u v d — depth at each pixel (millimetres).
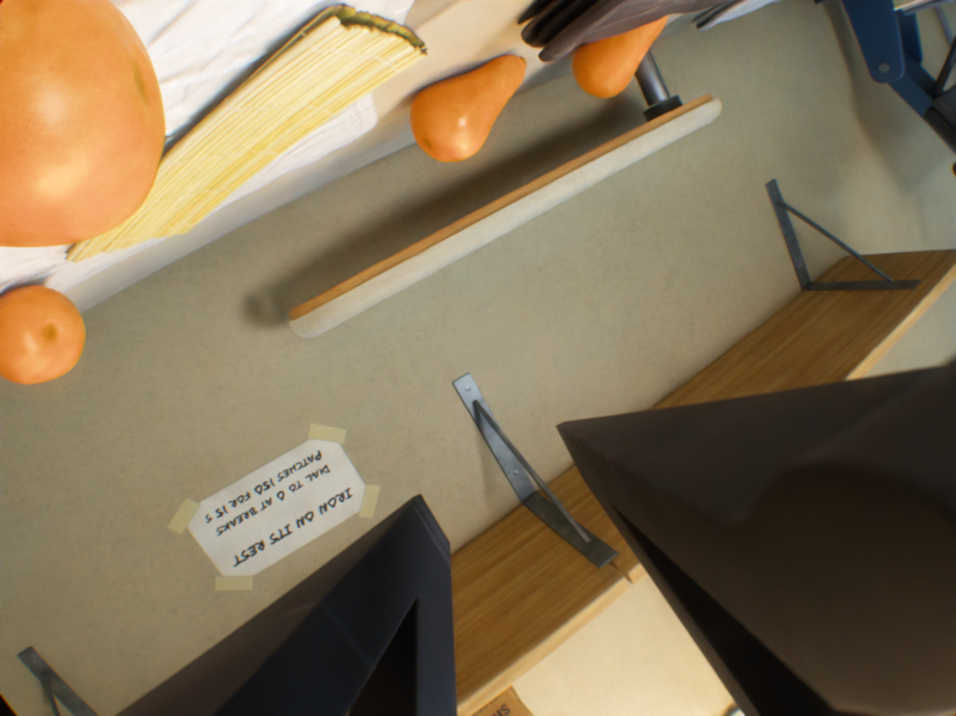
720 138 833
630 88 763
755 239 877
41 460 530
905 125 1030
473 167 685
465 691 488
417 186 661
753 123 858
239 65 215
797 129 899
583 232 753
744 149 854
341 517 659
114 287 495
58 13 84
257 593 629
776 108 876
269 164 392
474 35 343
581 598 533
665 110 662
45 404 528
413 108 406
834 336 738
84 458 547
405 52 279
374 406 664
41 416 527
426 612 65
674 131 624
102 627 563
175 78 195
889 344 671
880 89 990
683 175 810
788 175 897
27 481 525
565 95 725
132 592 574
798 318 844
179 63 186
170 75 190
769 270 895
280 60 211
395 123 482
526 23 372
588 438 61
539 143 716
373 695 56
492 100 415
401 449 682
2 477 514
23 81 80
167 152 260
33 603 531
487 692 486
